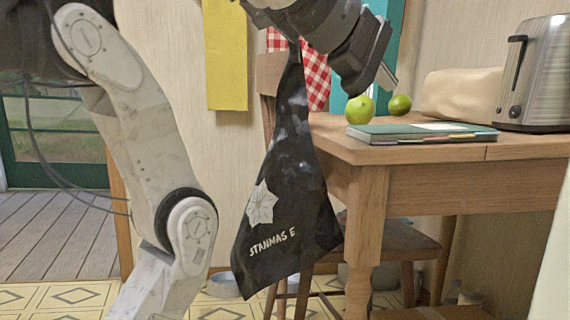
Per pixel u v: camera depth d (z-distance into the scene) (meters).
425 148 0.898
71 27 0.817
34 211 3.582
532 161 0.979
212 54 2.038
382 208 0.952
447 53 1.981
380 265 2.283
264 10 1.028
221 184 2.298
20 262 2.643
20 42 0.817
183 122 2.176
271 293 1.772
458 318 1.361
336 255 1.377
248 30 2.082
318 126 1.257
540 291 0.379
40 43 0.826
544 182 0.999
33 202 3.818
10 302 2.187
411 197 0.971
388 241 1.460
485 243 1.771
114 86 0.886
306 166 1.157
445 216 1.859
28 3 0.811
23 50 0.822
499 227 1.693
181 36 2.057
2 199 3.871
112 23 0.888
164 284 1.090
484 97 1.160
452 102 1.228
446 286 2.038
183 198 1.033
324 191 1.175
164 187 1.022
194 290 1.115
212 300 2.232
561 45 0.971
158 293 1.093
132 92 0.906
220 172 2.277
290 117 1.156
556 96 0.999
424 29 2.154
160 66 2.086
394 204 0.971
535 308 0.385
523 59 1.034
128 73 0.884
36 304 2.171
